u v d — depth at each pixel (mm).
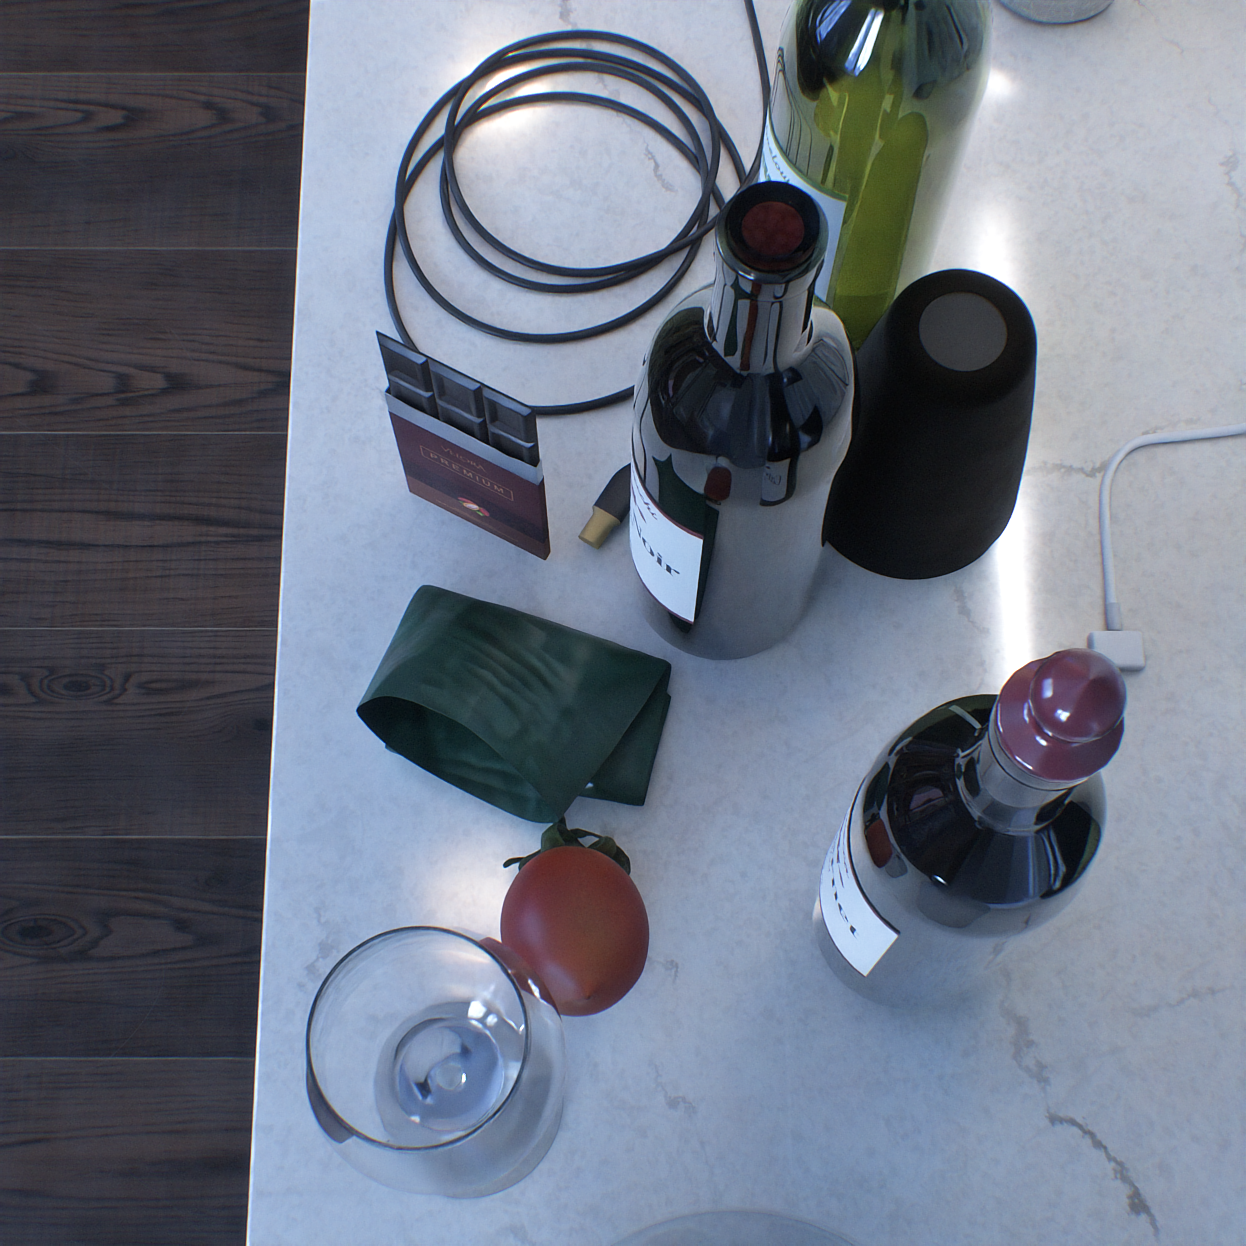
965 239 914
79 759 1783
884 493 808
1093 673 503
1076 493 879
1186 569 869
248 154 1957
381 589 865
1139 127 931
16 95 1976
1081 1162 797
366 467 882
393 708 827
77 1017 1718
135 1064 1707
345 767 843
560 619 862
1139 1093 805
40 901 1747
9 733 1790
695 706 851
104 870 1755
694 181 922
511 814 837
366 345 898
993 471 793
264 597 1827
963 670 855
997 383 740
